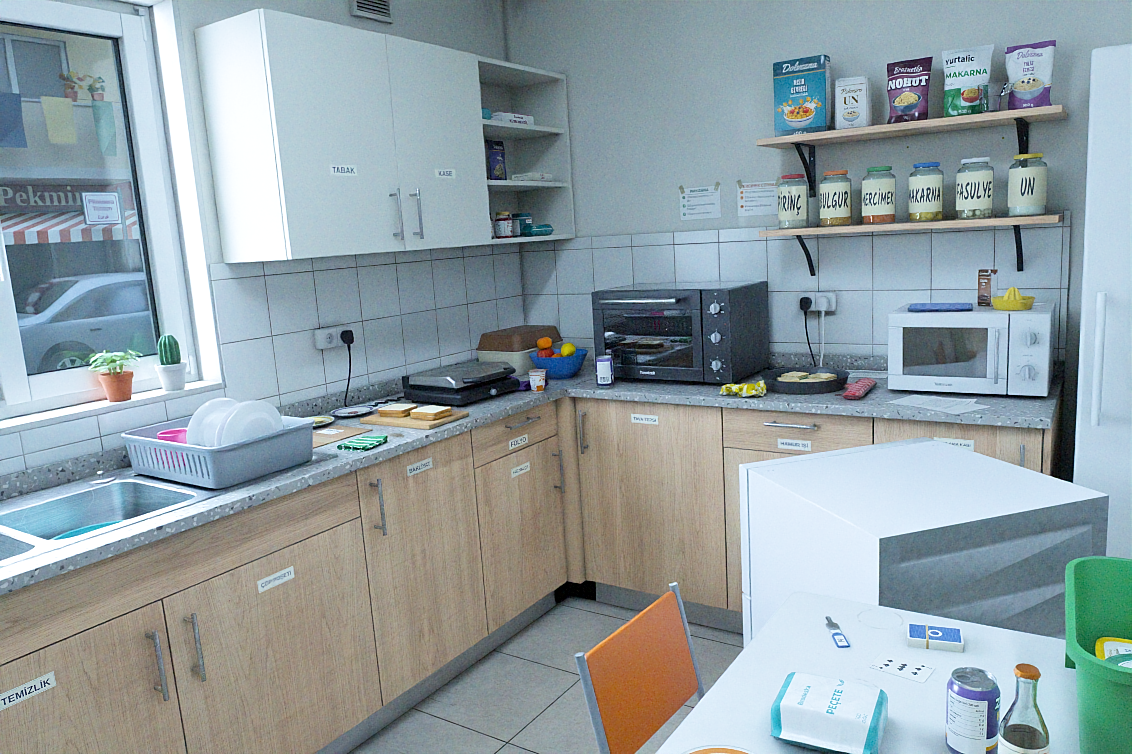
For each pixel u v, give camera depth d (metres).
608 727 1.321
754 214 3.226
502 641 3.048
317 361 2.909
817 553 1.879
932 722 1.187
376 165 2.671
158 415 2.430
